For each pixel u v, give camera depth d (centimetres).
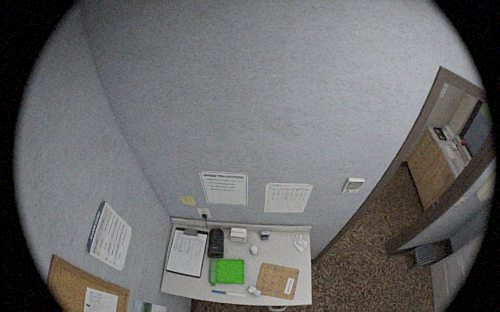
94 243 57.3
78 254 47.5
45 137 36.1
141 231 94.7
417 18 36.0
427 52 43.2
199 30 47.9
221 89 62.6
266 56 53.7
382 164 84.2
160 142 81.1
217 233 127.8
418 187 244.0
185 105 67.4
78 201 51.4
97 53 49.5
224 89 62.6
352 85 57.9
